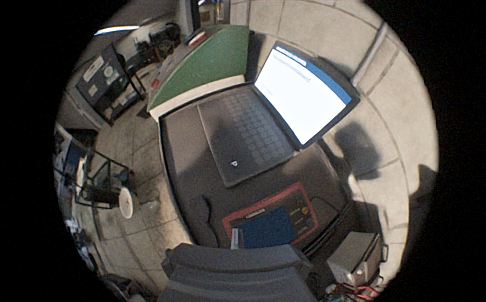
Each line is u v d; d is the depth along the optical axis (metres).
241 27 0.225
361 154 0.255
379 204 0.183
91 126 0.920
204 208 0.221
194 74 0.337
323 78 0.164
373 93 0.134
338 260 0.166
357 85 0.173
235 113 0.325
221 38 0.247
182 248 0.055
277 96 0.293
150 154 1.206
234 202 0.252
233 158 0.270
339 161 0.369
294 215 0.211
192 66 0.301
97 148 1.105
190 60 0.275
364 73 0.127
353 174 0.311
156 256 0.681
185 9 0.501
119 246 0.515
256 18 0.278
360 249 0.129
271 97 0.313
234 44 0.290
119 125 1.389
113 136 1.274
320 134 0.217
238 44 0.295
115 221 0.696
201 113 0.321
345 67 0.173
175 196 0.235
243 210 0.217
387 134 0.134
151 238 0.780
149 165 1.146
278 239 0.188
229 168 0.260
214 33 0.229
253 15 0.269
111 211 0.738
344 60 0.160
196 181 0.265
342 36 0.102
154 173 1.115
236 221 0.202
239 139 0.291
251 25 0.340
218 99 0.348
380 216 0.167
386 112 0.116
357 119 0.229
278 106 0.302
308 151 0.318
